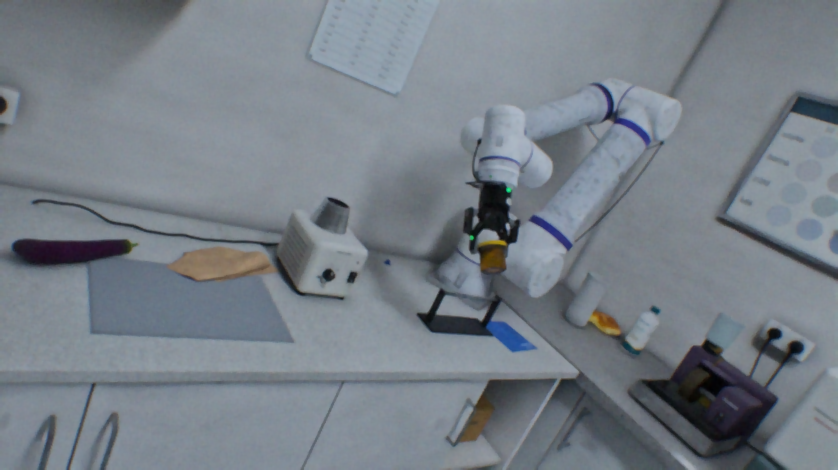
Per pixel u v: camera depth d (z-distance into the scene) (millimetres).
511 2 1575
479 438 1751
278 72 1321
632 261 2190
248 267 1216
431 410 1292
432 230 1852
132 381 810
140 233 1184
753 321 1807
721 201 1958
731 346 1847
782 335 1701
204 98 1260
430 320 1398
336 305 1283
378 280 1537
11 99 1037
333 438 1149
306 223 1277
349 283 1298
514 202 2003
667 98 1572
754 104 1928
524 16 1623
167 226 1270
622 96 1634
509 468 1771
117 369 790
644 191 2203
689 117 2109
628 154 1576
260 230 1491
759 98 1918
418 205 1764
